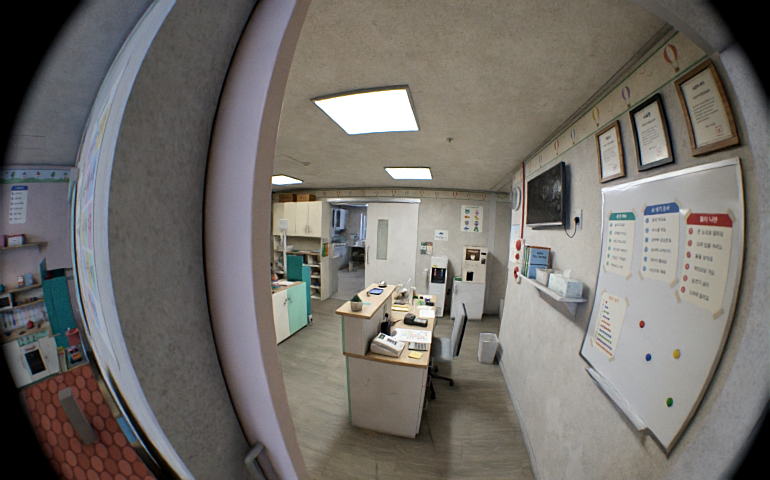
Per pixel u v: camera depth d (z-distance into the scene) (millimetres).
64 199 734
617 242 757
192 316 230
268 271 266
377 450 1328
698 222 294
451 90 1090
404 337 1744
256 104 216
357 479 1053
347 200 4621
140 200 150
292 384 1994
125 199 130
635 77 436
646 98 423
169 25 95
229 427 260
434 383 2210
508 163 2295
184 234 218
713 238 233
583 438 685
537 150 1734
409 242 4460
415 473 1125
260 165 232
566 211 1296
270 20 202
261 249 251
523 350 1853
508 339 2360
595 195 945
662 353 400
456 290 3932
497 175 2881
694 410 173
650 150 481
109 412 202
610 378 654
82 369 195
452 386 2149
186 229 220
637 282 606
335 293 5358
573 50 533
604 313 811
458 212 4255
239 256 239
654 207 508
